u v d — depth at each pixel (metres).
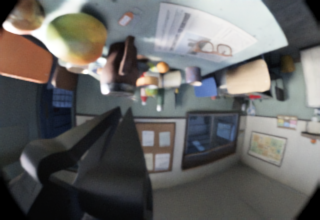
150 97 1.286
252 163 1.470
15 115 0.444
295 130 0.736
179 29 0.210
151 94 1.023
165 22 0.187
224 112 1.550
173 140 1.354
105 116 0.065
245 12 0.106
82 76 1.042
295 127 0.742
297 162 0.577
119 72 0.249
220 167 1.672
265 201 0.592
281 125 1.009
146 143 1.261
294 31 0.356
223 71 0.926
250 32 0.154
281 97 0.777
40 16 0.065
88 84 1.071
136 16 0.165
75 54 0.133
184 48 0.306
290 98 0.866
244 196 0.852
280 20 0.363
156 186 1.310
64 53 0.118
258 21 0.111
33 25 0.063
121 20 0.171
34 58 0.244
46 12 0.075
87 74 1.062
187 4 0.130
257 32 0.143
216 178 1.501
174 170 1.385
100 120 0.059
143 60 0.430
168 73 0.508
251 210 0.572
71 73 0.714
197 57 0.370
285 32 0.440
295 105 0.774
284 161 0.801
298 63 0.653
